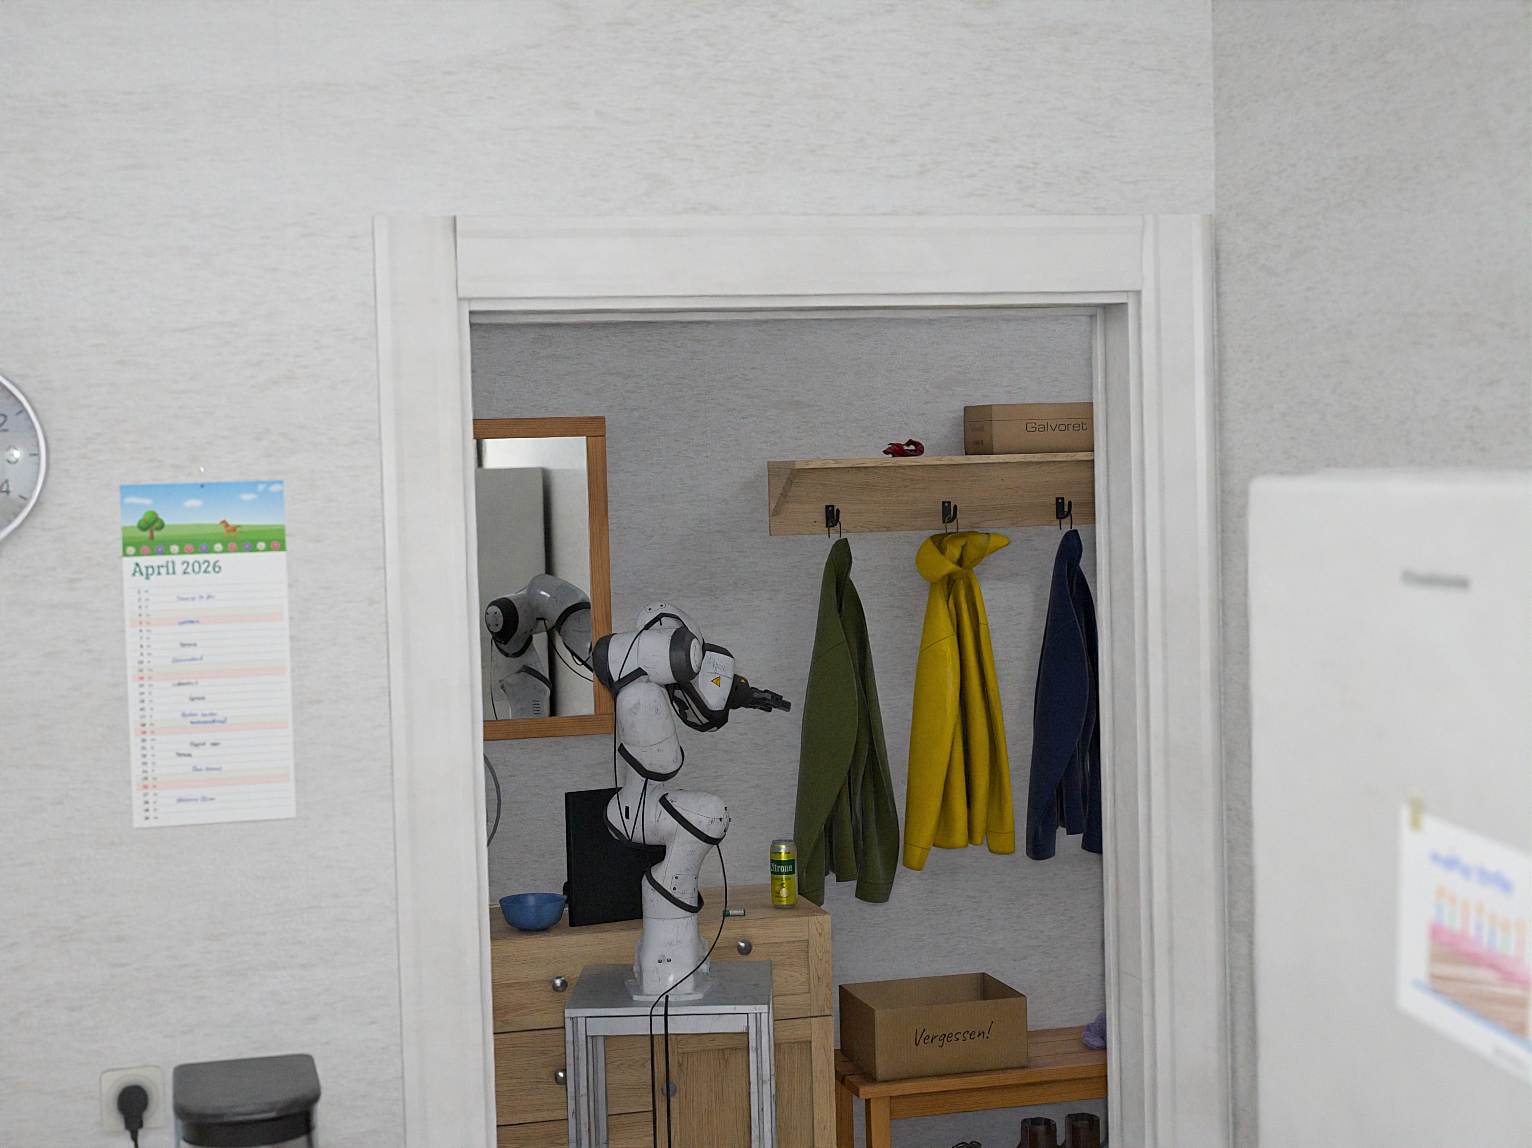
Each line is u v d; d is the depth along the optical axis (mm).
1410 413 3049
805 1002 5240
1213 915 3587
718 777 5616
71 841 3181
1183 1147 3598
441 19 3262
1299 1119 1923
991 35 3464
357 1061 3289
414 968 3285
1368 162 3126
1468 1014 1670
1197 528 3561
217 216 3197
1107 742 3649
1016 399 5768
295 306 3228
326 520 3250
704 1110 5199
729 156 3372
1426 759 1713
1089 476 5804
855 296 3427
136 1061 3214
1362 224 3147
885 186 3432
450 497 3276
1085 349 5808
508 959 5068
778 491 5528
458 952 3307
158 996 3218
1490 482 1627
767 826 5651
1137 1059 3612
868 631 5696
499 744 5481
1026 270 3480
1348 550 1810
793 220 3379
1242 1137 3598
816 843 5592
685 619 4861
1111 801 3654
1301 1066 1916
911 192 3443
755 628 5625
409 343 3255
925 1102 5408
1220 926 3590
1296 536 1889
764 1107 4658
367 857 3282
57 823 3176
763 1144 4668
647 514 5548
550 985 5093
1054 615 5717
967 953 5792
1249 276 3465
